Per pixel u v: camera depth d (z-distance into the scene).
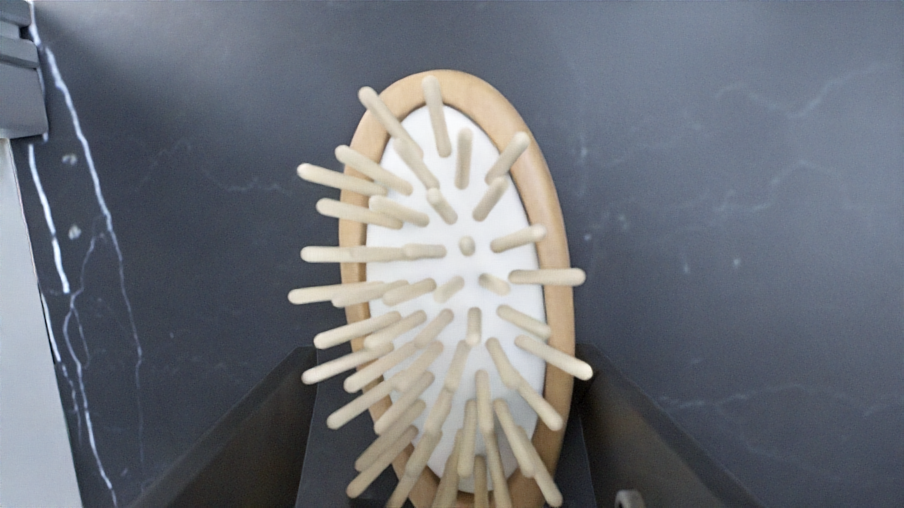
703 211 0.108
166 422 0.155
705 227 0.108
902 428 0.105
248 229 0.137
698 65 0.104
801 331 0.107
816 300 0.105
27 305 0.156
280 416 0.087
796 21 0.098
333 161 0.127
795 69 0.100
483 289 0.101
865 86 0.097
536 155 0.098
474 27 0.114
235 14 0.128
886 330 0.103
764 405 0.111
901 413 0.105
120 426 0.160
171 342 0.150
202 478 0.059
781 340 0.108
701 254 0.109
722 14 0.101
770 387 0.110
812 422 0.109
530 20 0.110
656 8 0.104
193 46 0.132
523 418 0.106
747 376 0.111
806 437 0.110
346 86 0.123
